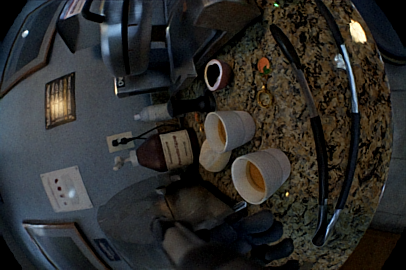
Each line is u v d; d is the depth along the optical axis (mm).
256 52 159
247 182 181
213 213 223
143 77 408
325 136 105
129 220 218
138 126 542
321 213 93
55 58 317
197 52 220
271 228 65
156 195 324
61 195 368
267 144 188
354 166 64
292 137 146
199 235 68
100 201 466
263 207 215
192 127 456
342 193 73
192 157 423
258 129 199
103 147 479
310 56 95
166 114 426
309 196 129
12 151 193
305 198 135
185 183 382
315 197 120
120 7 121
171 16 306
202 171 463
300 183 142
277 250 57
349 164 68
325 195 101
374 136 50
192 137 421
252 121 199
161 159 382
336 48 64
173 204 275
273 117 168
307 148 129
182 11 240
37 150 311
